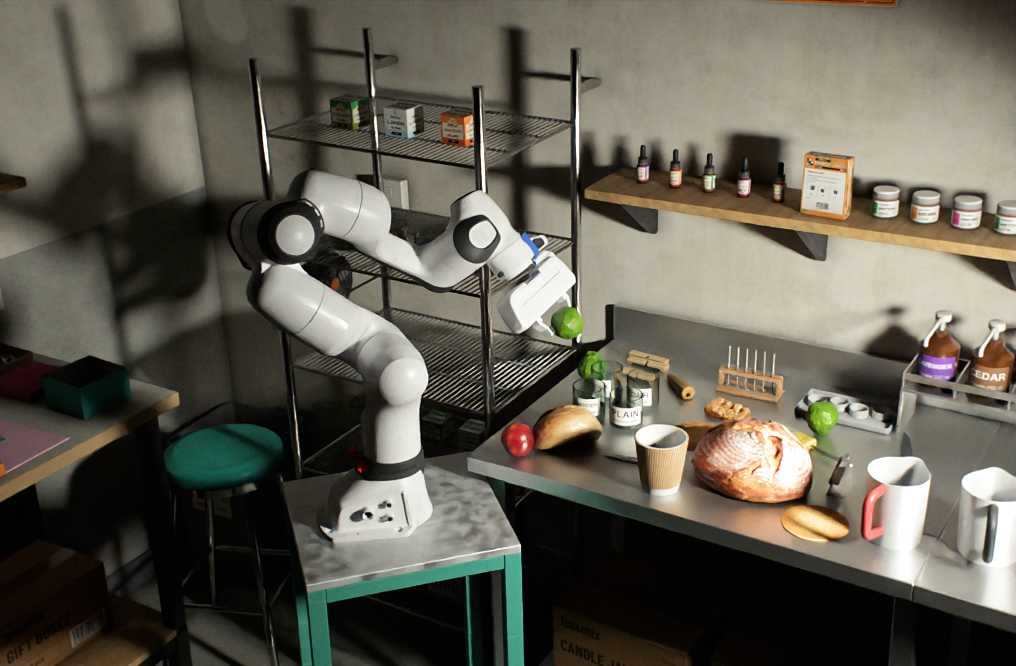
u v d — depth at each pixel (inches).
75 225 130.88
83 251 132.34
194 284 146.74
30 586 119.13
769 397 110.03
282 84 133.91
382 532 95.69
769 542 90.21
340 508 95.40
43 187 126.80
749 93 107.54
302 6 128.83
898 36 99.80
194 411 150.77
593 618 112.15
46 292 129.42
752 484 93.87
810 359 112.71
